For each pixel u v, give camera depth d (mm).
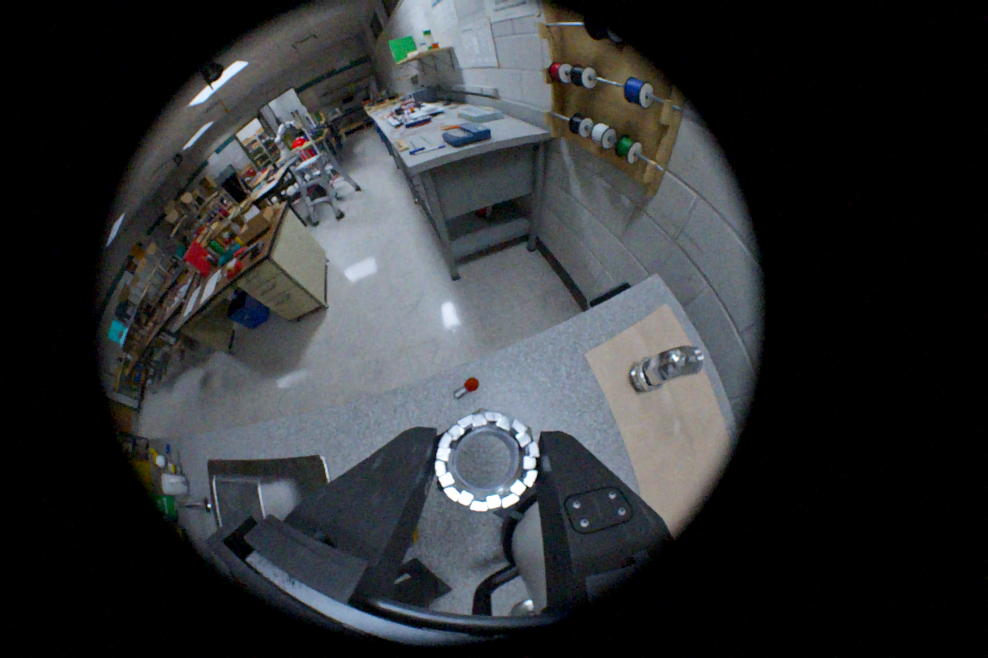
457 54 938
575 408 283
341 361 1498
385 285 1727
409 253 1832
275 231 1255
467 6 469
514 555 159
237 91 2275
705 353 222
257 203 2103
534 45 450
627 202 590
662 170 332
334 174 3480
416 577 182
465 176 976
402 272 1747
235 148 4206
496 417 88
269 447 370
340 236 2265
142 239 3293
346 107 4661
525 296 1378
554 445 75
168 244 4495
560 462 65
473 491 78
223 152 4080
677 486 145
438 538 234
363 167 3214
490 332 1328
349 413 373
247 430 404
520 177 1035
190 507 239
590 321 339
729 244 231
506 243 1628
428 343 1400
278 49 1587
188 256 1223
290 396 1463
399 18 1057
